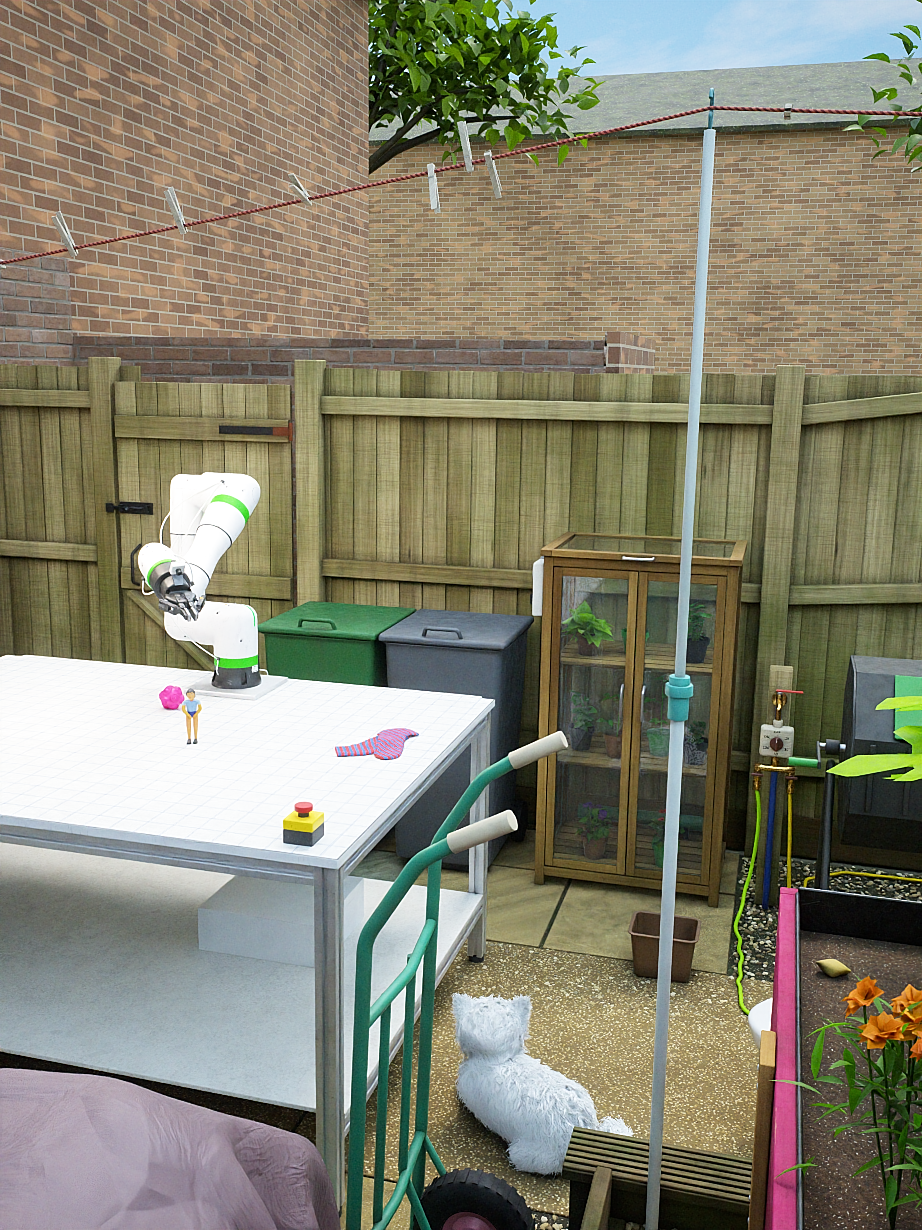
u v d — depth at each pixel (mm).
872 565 4425
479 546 4818
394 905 1922
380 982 3209
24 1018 3013
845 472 4391
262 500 4963
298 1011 3060
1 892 3727
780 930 1896
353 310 10599
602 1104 3086
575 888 4368
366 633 4334
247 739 3254
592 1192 2375
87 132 6536
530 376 4636
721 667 4066
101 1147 1202
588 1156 2514
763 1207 1556
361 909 3559
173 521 3730
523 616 4668
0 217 5878
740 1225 2428
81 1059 2839
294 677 4468
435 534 4858
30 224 6108
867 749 3412
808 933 2016
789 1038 1588
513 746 4627
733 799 4727
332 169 9920
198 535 3533
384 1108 2157
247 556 5030
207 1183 1237
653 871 4267
